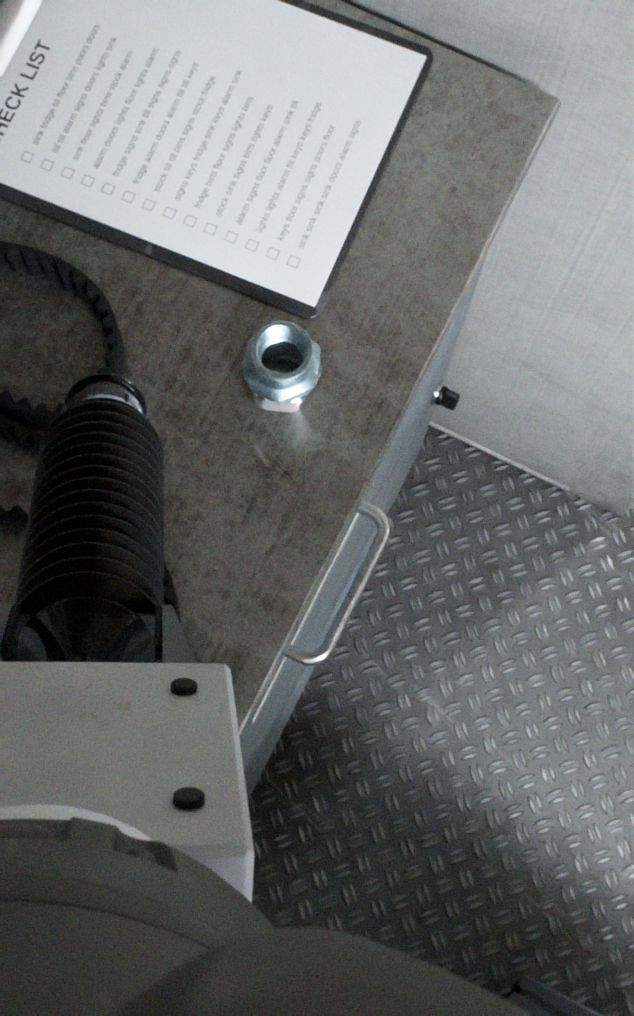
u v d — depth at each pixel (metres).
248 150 0.896
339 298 0.874
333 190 0.889
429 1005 0.095
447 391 1.341
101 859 0.173
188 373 0.858
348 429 0.850
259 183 0.890
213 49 0.916
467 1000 0.101
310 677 1.657
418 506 1.719
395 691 1.655
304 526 0.832
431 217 0.891
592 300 1.227
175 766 0.255
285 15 0.924
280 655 0.812
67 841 0.176
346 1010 0.089
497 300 1.319
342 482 0.840
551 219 1.131
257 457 0.844
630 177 1.020
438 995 0.099
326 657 0.921
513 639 1.675
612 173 1.027
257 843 1.603
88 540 0.405
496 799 1.623
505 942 1.579
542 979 1.569
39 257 0.853
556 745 1.642
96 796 0.242
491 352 1.440
